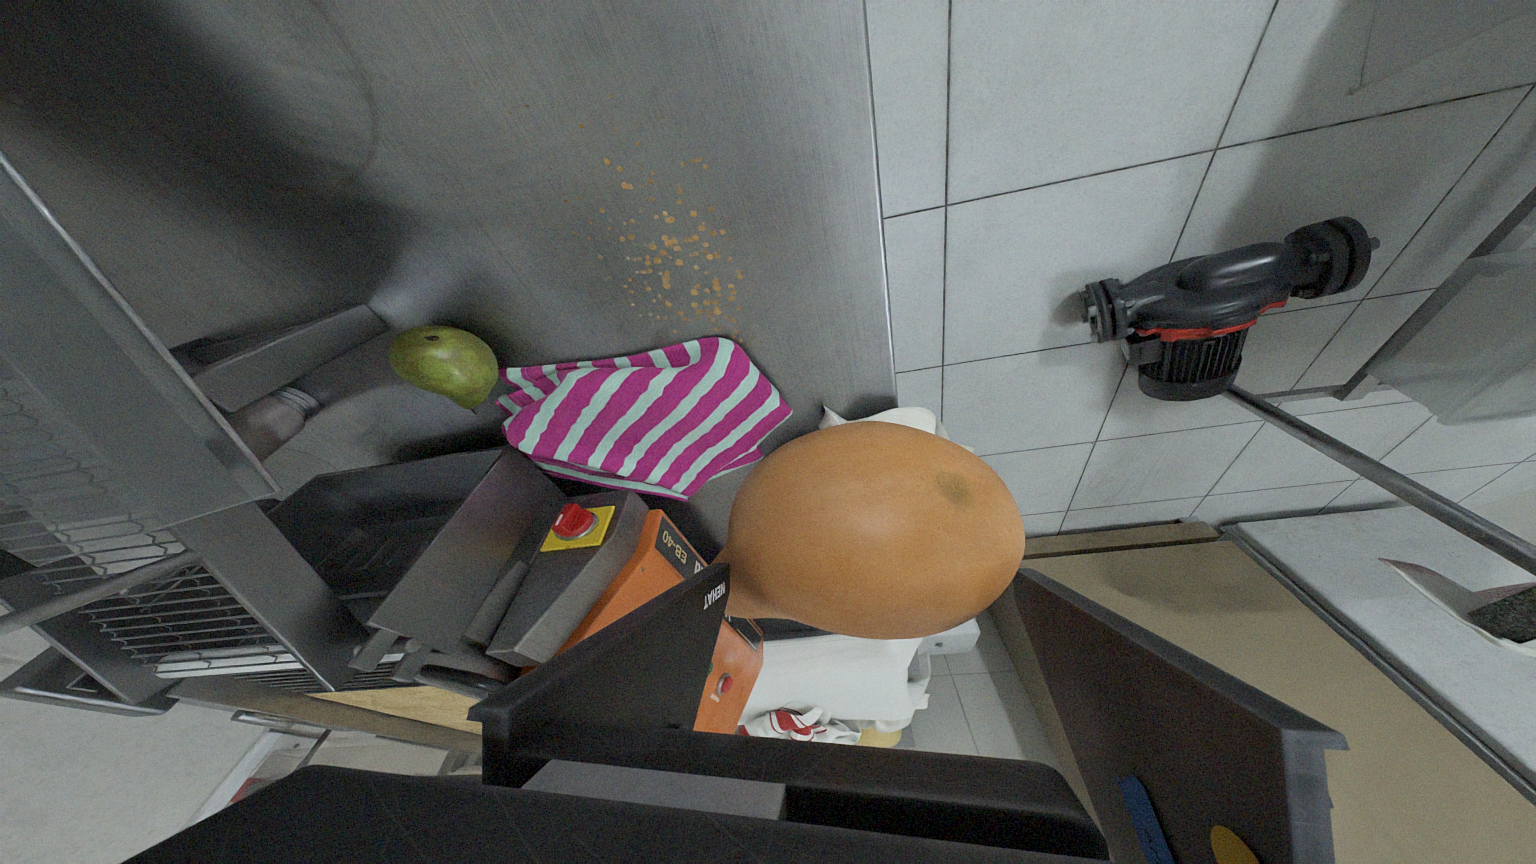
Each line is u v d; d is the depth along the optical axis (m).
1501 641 0.646
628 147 0.236
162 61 0.210
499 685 0.266
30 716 0.364
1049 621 0.090
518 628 0.312
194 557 0.199
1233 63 0.721
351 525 0.417
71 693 0.267
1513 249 0.768
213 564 0.206
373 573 0.393
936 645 1.840
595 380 0.326
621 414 0.351
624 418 0.356
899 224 0.907
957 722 1.888
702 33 0.203
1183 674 0.053
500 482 0.352
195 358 0.313
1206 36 0.697
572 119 0.227
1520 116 0.777
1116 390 1.250
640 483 0.455
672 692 0.085
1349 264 0.767
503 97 0.220
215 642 0.315
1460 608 0.715
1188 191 0.864
